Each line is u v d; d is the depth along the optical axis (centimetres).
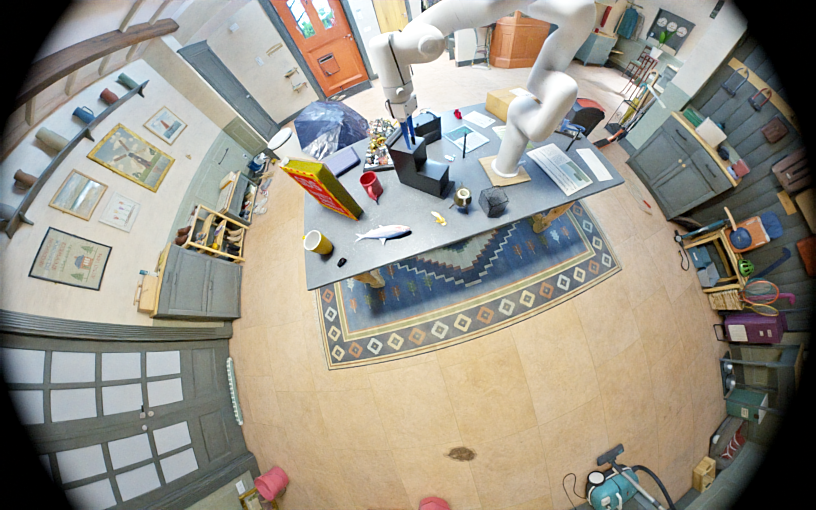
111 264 55.7
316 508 79.3
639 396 59.6
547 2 12.3
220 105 168.7
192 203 151.7
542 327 104.4
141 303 69.9
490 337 112.0
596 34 121.8
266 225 207.3
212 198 184.2
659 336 68.0
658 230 90.8
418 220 66.8
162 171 109.9
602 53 152.3
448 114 85.0
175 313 96.6
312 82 260.4
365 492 84.1
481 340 112.8
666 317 69.4
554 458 66.3
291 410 122.3
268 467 101.8
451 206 64.0
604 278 99.5
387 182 76.7
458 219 63.2
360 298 143.1
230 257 176.8
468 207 63.8
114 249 59.6
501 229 134.1
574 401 79.1
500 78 210.4
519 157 53.4
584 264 107.8
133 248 78.0
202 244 142.4
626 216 106.1
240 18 105.2
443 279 132.8
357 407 114.3
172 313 93.8
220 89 156.8
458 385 105.9
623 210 108.4
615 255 101.1
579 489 46.5
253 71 194.0
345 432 108.1
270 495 74.1
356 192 79.2
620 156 122.9
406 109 35.0
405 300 134.3
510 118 42.6
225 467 76.6
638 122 91.1
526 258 122.2
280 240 189.9
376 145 70.2
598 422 66.0
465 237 60.8
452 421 97.4
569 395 82.0
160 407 60.5
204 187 171.9
